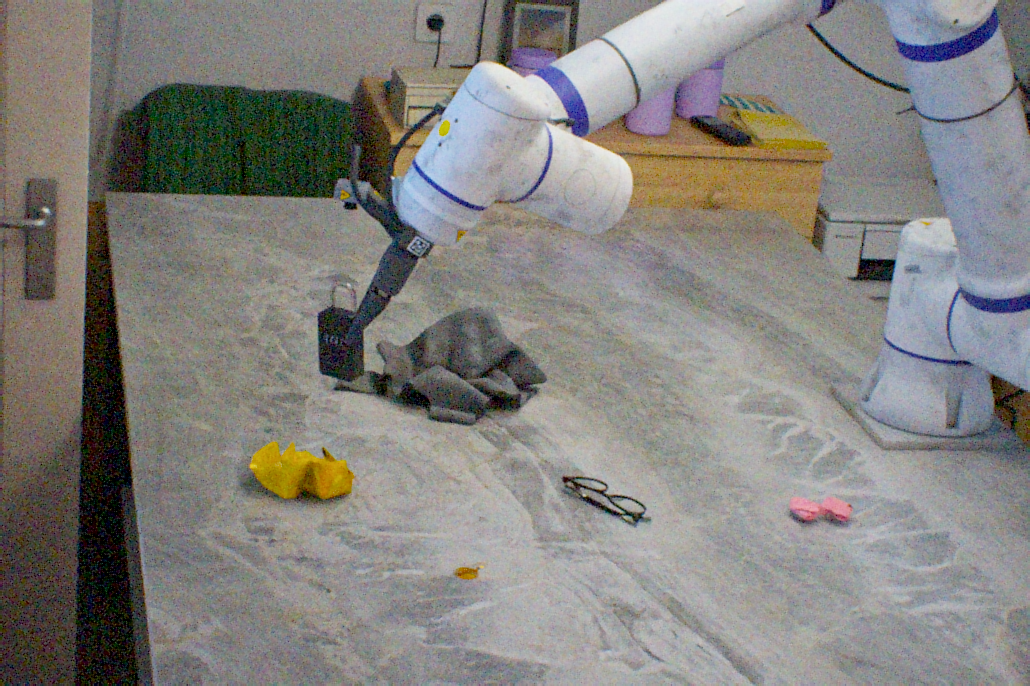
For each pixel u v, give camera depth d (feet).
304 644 7.650
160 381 9.860
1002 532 9.146
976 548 8.967
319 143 14.086
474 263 11.928
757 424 10.052
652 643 7.904
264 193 14.201
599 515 8.924
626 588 8.309
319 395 9.881
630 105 8.362
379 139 13.885
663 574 8.456
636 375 10.512
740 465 9.568
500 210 12.939
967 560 8.846
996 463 9.874
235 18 14.245
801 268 12.409
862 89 15.302
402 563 8.331
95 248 14.553
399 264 7.665
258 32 14.310
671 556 8.617
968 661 8.004
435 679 7.501
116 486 13.090
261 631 7.710
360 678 7.459
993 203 8.938
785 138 13.740
